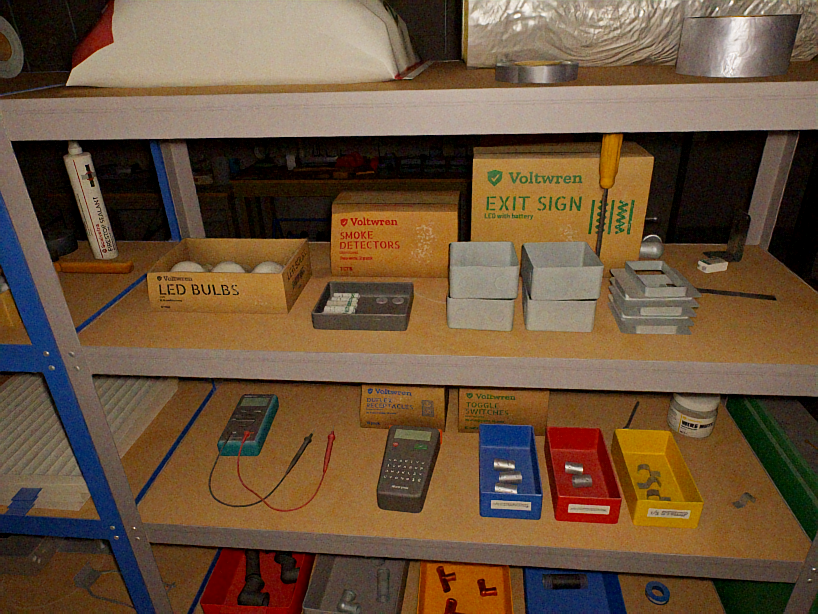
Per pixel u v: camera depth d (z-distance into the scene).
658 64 0.835
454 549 0.987
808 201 3.907
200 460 1.182
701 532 0.980
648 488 1.069
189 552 1.455
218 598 1.294
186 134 0.698
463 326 0.872
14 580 1.398
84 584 1.375
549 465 1.090
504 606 1.289
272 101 0.670
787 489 1.075
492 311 0.851
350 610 1.268
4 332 0.915
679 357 0.787
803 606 0.962
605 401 1.316
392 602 1.308
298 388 1.401
